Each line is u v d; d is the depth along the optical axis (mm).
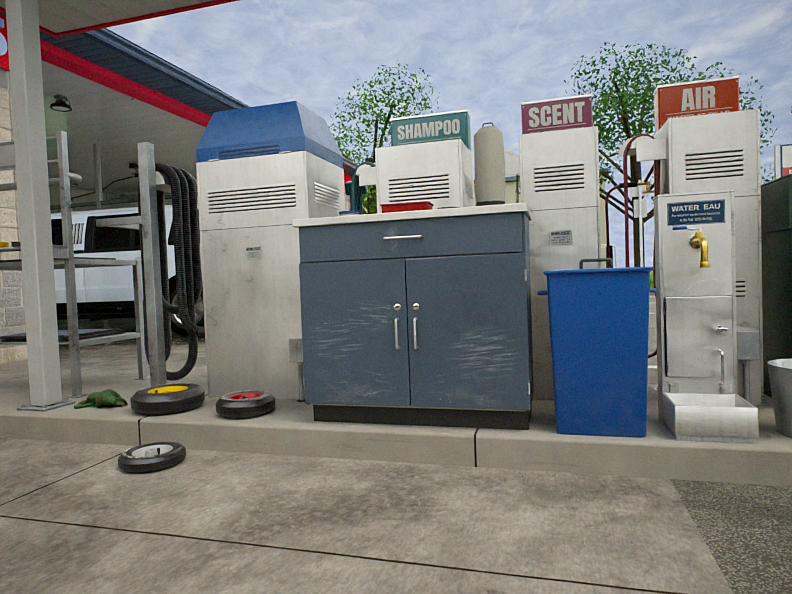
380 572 1316
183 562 1399
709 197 1968
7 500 1859
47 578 1348
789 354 2164
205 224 2799
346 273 2146
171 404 2465
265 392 2495
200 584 1294
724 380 1981
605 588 1214
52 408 2692
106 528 1613
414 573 1306
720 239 1964
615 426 1908
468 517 1593
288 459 2170
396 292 2092
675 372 2014
